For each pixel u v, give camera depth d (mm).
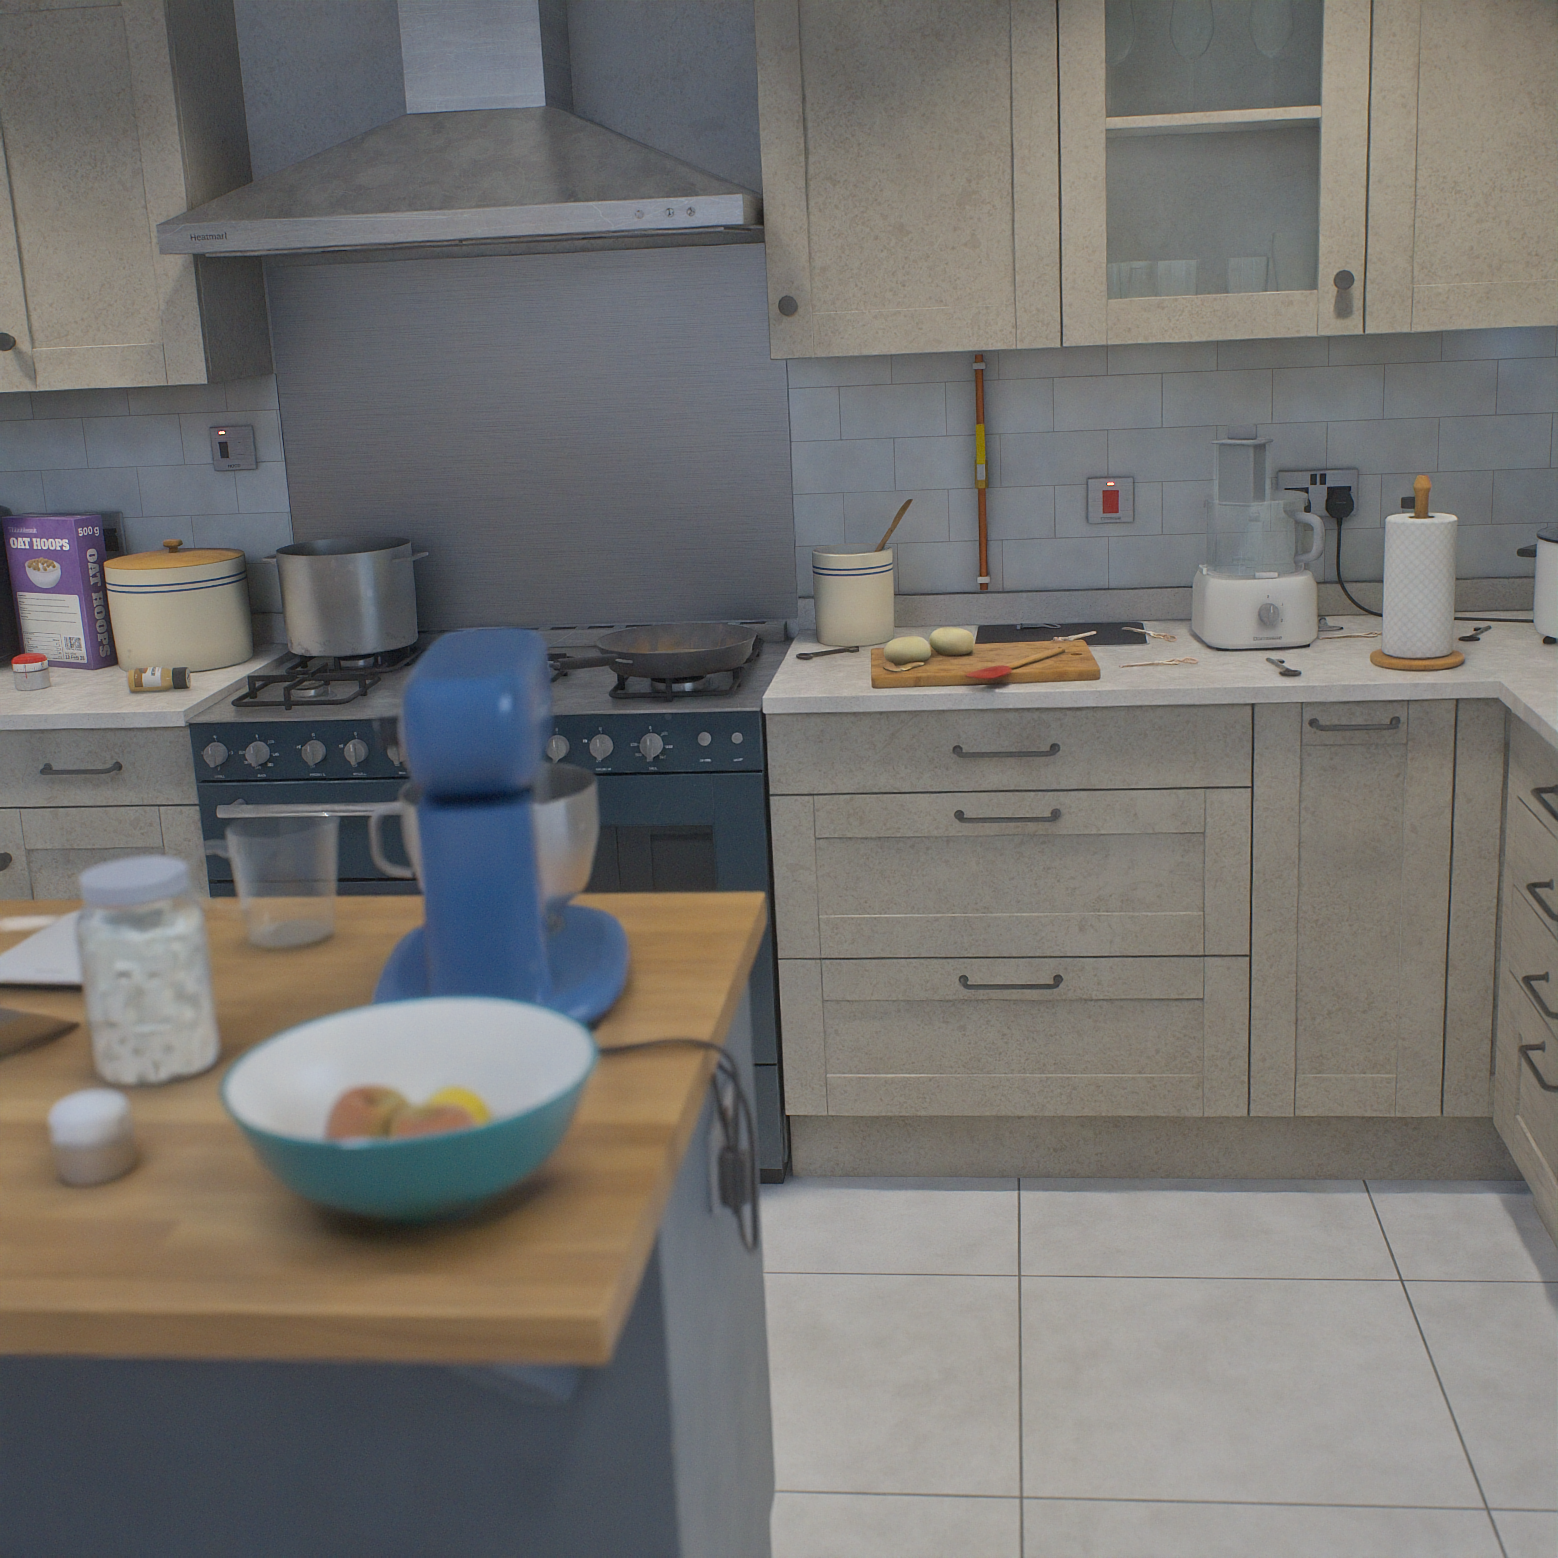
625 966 2018
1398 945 3347
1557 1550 2522
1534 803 3067
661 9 3669
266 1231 1543
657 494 3891
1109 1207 3474
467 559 3966
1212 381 3719
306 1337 1429
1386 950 3352
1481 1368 2931
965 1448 2797
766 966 3454
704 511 3889
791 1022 3496
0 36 3494
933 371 3771
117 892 1791
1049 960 3415
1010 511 3821
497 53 3489
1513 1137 3240
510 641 1993
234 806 3430
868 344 3454
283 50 3762
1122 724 3298
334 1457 1818
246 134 3800
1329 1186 3510
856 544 3804
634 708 3372
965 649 3467
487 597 3981
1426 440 3703
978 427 3738
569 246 3795
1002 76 3327
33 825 3563
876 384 3789
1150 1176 3570
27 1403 1841
